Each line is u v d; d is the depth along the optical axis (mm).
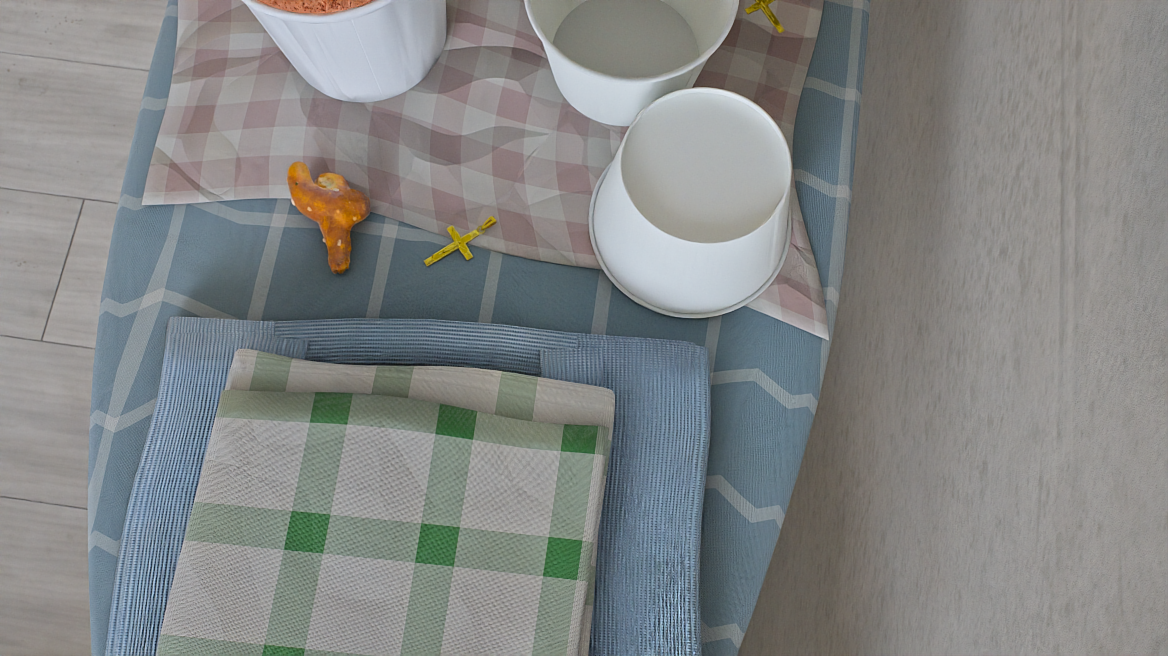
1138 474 324
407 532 432
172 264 499
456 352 467
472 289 495
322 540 432
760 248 455
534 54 529
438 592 425
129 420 478
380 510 435
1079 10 422
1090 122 397
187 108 521
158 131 519
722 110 457
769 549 464
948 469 511
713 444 474
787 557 929
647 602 441
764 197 447
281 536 433
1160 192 334
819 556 791
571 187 509
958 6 607
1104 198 375
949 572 489
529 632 421
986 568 442
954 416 512
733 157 451
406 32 474
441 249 499
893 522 597
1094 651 337
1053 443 391
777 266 495
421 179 510
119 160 1463
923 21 688
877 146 781
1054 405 395
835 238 503
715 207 445
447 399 451
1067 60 428
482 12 537
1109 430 347
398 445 442
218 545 432
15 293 1408
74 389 1370
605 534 449
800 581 853
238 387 455
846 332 803
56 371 1377
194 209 507
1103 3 399
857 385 739
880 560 614
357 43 462
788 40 531
